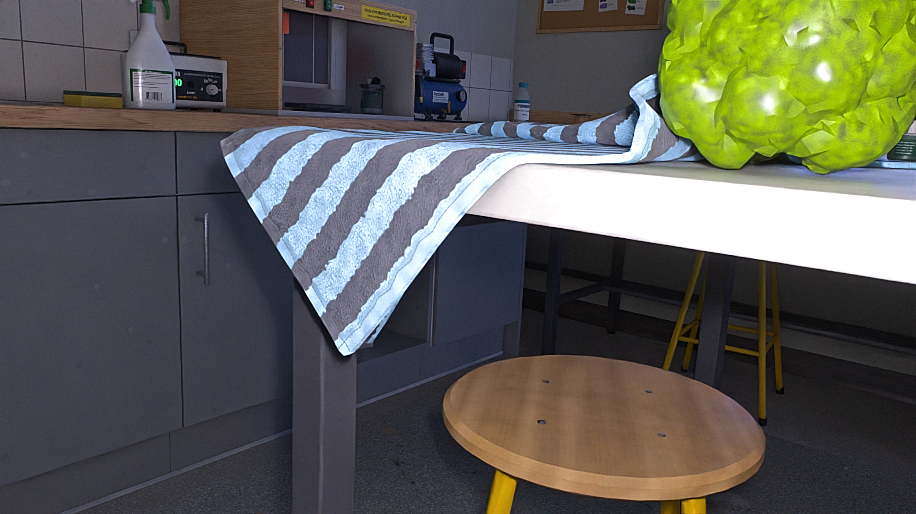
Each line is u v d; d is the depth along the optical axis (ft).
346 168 1.403
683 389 2.602
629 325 10.656
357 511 5.541
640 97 1.330
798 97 1.115
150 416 5.442
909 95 1.154
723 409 2.432
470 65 10.574
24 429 4.752
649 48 9.966
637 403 2.460
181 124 5.116
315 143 1.475
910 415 8.064
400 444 6.701
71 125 4.548
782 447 7.068
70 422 4.980
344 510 1.853
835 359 8.924
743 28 1.131
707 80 1.194
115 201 4.973
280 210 1.521
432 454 6.537
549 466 1.968
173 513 5.383
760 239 0.952
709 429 2.269
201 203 5.483
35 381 4.756
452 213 1.223
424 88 8.520
